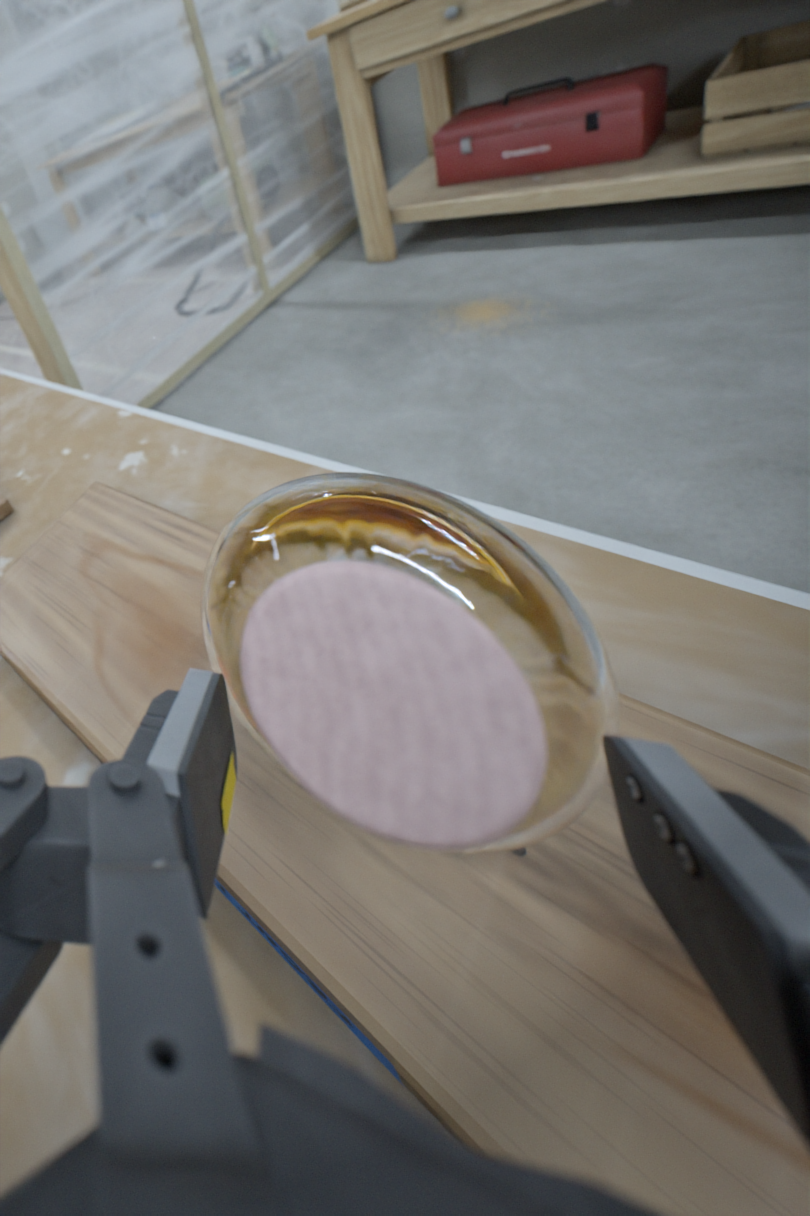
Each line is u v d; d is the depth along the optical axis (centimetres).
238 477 38.5
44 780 8.5
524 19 135.7
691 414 100.1
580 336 127.5
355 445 129.3
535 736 6.1
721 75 129.4
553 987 14.6
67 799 8.7
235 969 18.6
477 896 16.5
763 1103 12.2
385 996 15.7
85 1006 19.4
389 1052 15.0
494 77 193.5
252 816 20.5
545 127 157.3
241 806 20.9
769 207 136.2
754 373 101.4
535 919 15.7
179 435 45.8
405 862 17.8
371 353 156.2
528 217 181.0
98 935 5.5
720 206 144.5
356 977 16.2
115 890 5.9
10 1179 16.9
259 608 8.1
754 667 19.3
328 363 161.1
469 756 6.4
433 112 206.6
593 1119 12.9
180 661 27.0
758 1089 12.3
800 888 5.6
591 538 25.2
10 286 156.5
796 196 135.4
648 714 18.2
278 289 210.5
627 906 15.2
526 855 16.8
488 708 6.4
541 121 157.3
